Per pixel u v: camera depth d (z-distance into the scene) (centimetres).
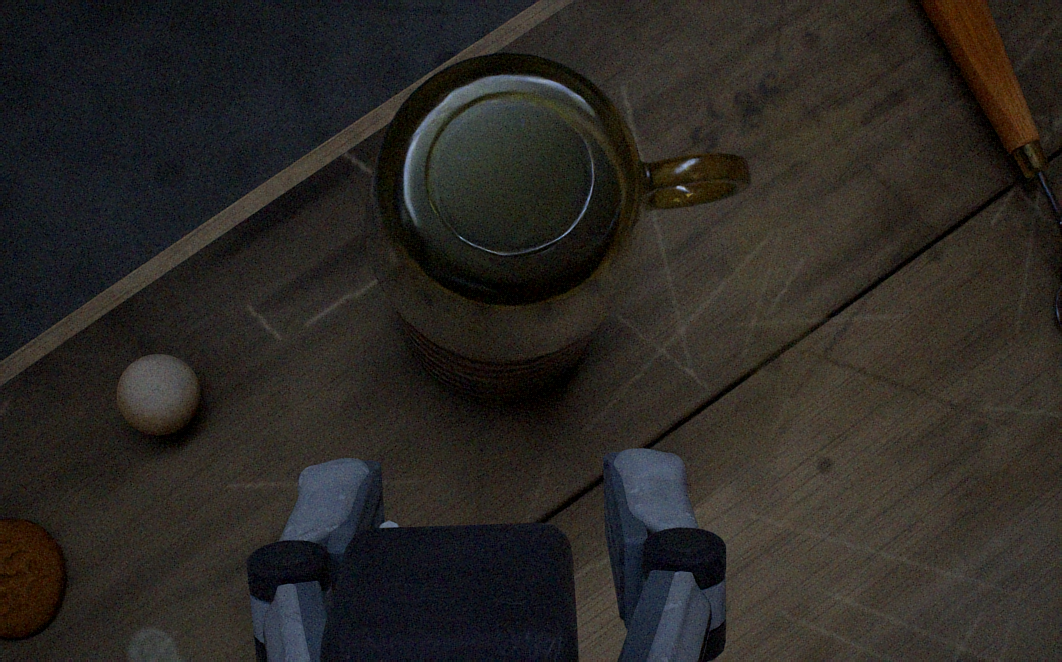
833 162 56.3
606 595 53.9
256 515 53.7
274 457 54.0
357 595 14.4
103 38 147.6
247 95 147.4
